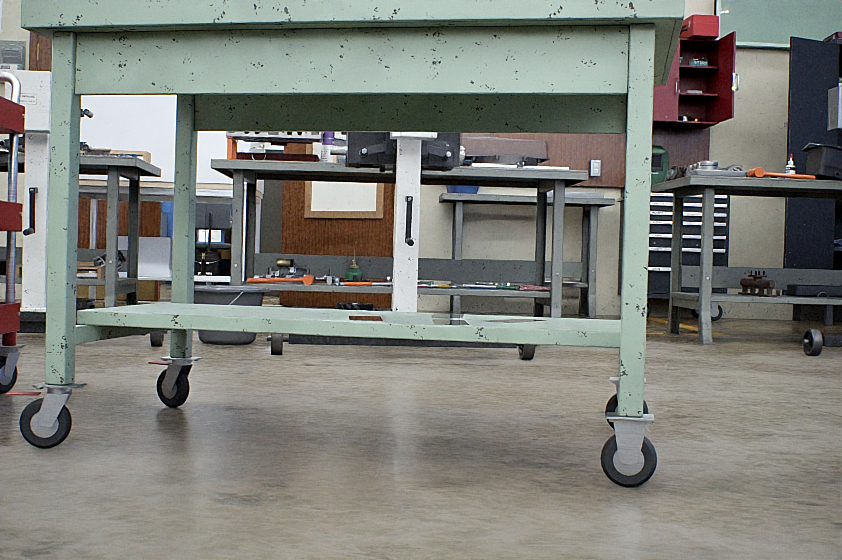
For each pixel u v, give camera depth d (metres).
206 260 11.479
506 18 1.869
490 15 1.874
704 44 7.659
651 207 7.444
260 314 2.230
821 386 3.569
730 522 1.652
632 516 1.678
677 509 1.732
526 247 7.890
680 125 7.699
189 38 2.033
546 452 2.219
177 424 2.436
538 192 5.807
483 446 2.270
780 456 2.236
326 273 5.768
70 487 1.762
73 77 2.072
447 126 2.550
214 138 6.054
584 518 1.657
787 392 3.376
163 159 6.038
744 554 1.469
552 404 2.958
